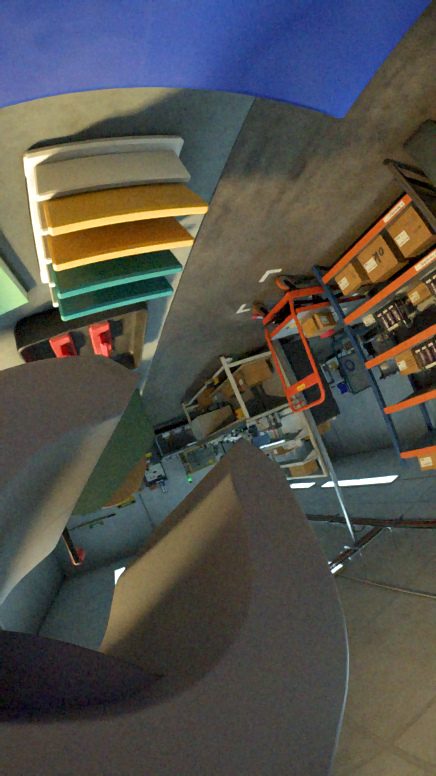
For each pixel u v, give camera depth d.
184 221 0.230
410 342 1.733
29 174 0.122
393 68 0.573
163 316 0.388
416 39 0.385
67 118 0.106
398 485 4.885
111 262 0.172
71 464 0.055
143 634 0.059
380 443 8.090
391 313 2.007
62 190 0.119
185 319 2.434
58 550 7.451
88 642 3.297
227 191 1.212
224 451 6.836
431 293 1.746
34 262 0.200
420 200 1.129
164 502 8.651
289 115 0.841
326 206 1.538
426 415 2.240
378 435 8.096
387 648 1.569
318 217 1.635
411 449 2.054
